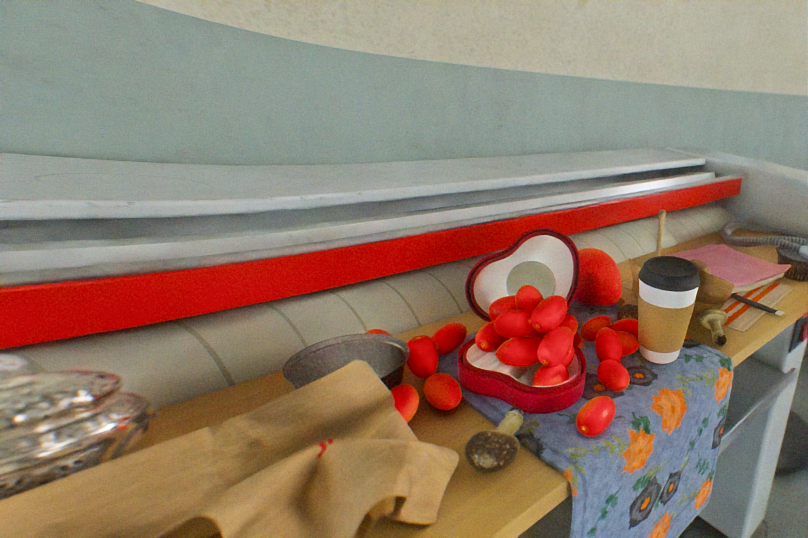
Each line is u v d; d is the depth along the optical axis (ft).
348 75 2.478
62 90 2.025
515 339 1.540
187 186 1.813
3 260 1.447
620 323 1.879
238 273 1.494
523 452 1.363
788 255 2.952
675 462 1.718
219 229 2.087
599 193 2.847
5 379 1.076
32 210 1.565
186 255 1.583
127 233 1.960
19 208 1.557
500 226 2.122
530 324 1.548
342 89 2.476
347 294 1.863
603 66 3.714
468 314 2.008
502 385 1.495
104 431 1.108
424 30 2.678
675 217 3.377
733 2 4.759
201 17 2.140
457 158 3.025
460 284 2.098
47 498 1.074
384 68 2.584
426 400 1.512
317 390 1.288
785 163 6.870
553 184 3.308
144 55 2.086
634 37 3.876
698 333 2.090
